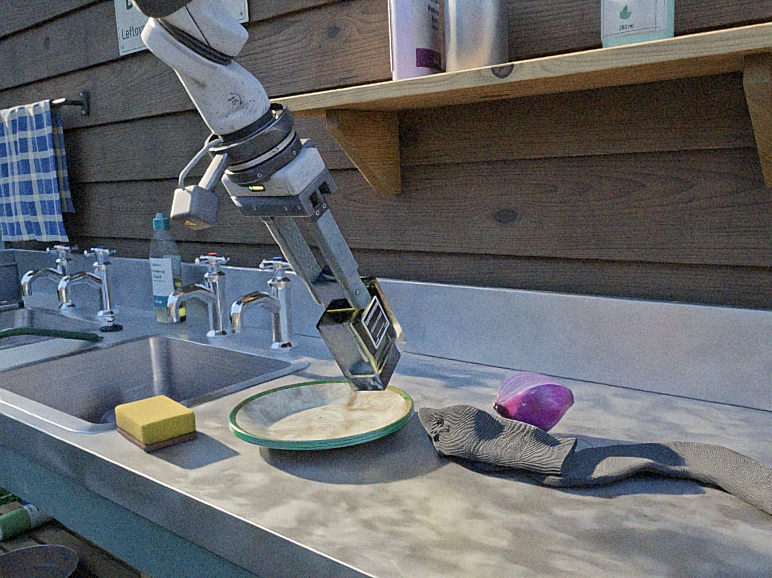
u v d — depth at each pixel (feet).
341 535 1.780
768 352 2.460
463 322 3.282
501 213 3.151
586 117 2.826
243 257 4.409
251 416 2.529
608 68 2.196
